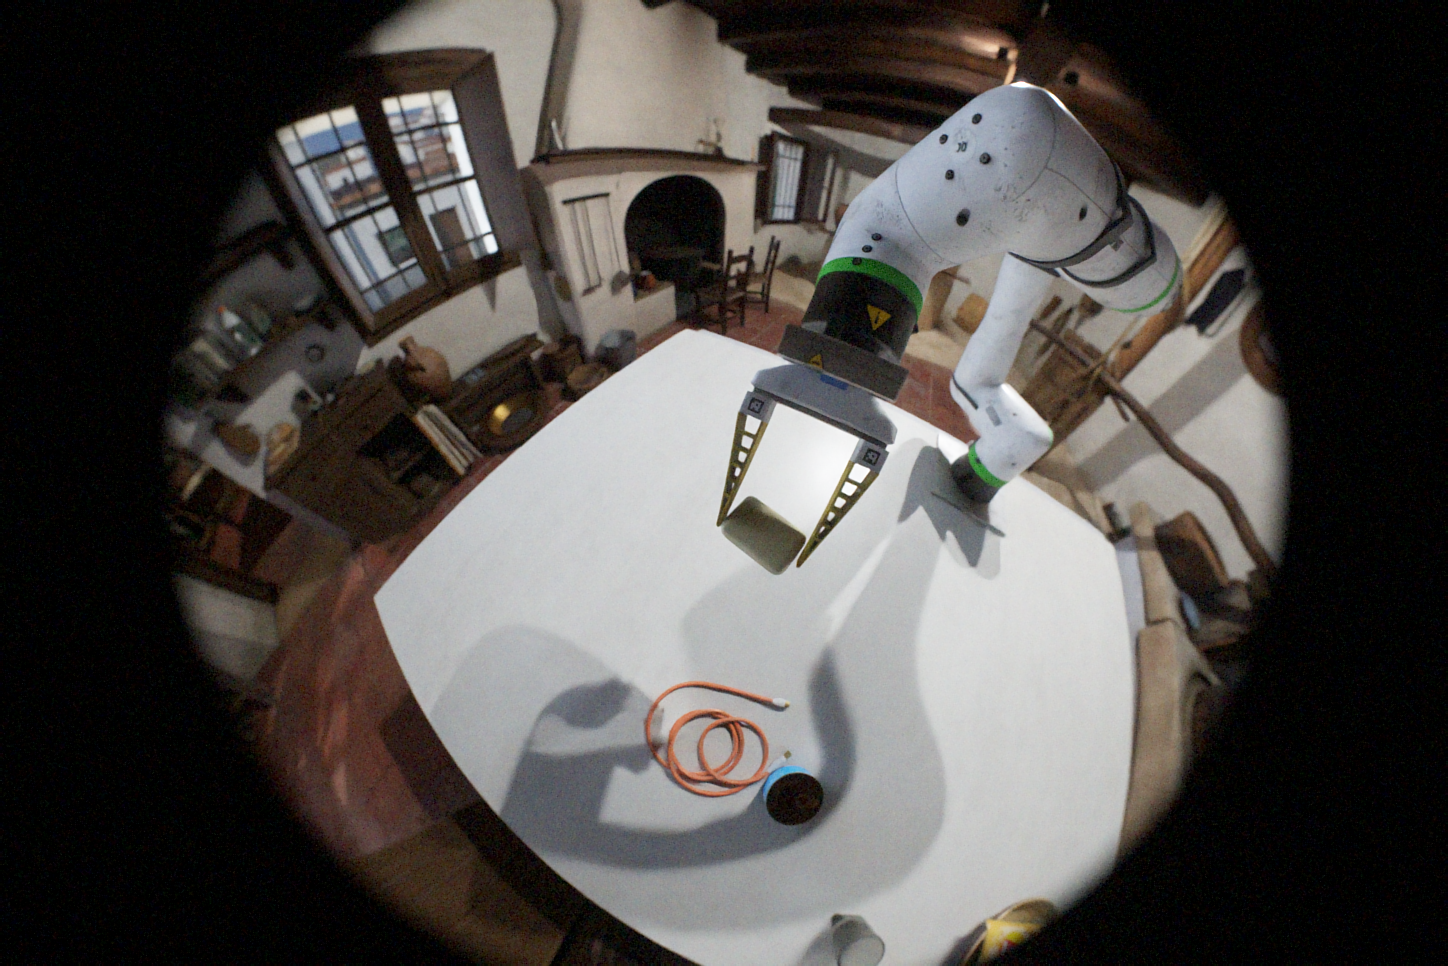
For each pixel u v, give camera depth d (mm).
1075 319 1826
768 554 257
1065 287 1877
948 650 389
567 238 1351
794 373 235
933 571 488
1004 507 568
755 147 2327
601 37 584
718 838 222
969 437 1895
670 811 247
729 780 275
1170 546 652
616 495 577
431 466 1297
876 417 217
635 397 766
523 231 1094
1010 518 561
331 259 424
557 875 294
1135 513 1026
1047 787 181
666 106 1191
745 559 507
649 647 405
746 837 224
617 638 409
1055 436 1403
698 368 858
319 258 445
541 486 579
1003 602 433
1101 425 1505
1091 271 116
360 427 790
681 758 301
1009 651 368
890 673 377
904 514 570
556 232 1287
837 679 378
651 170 1428
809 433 706
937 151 93
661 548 513
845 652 405
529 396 1826
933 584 471
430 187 696
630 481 599
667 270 2435
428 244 867
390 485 1019
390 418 922
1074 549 492
